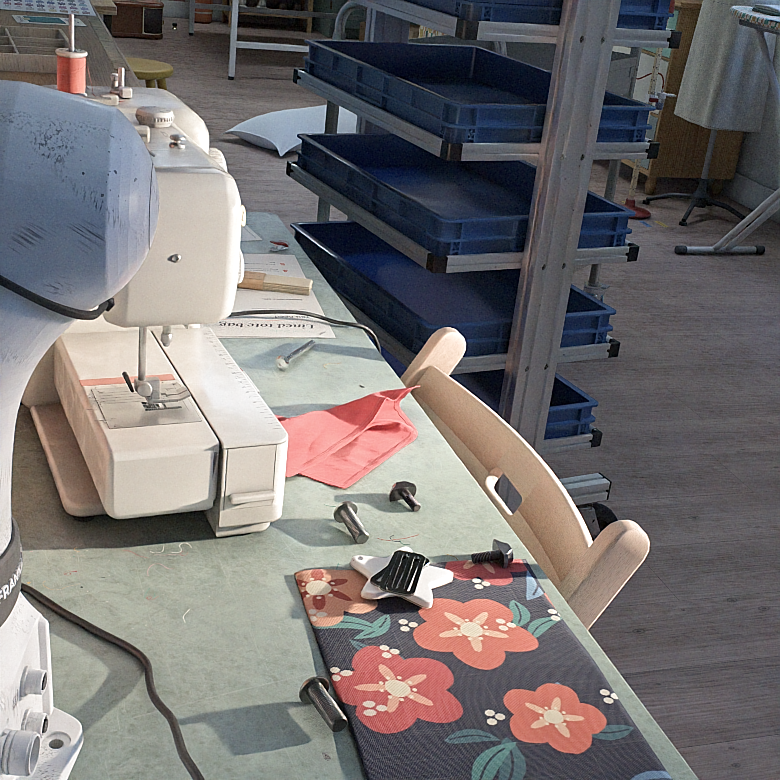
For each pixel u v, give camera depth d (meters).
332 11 8.827
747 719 2.004
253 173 4.988
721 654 2.168
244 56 7.725
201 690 0.775
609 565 0.957
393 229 2.048
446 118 1.888
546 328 2.041
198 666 0.797
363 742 0.741
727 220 5.132
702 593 2.352
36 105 0.546
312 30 9.210
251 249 1.634
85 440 0.947
